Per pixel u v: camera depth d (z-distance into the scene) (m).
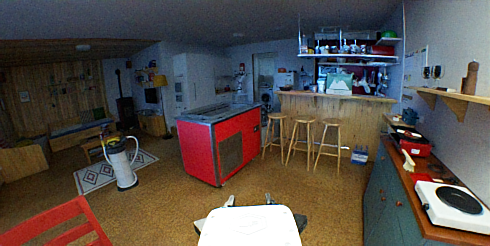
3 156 1.466
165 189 1.990
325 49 2.345
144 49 4.137
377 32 2.404
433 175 0.616
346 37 3.026
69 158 2.631
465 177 0.487
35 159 1.926
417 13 1.027
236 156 2.193
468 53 0.504
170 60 3.950
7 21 0.881
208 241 0.124
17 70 2.270
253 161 2.712
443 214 0.338
